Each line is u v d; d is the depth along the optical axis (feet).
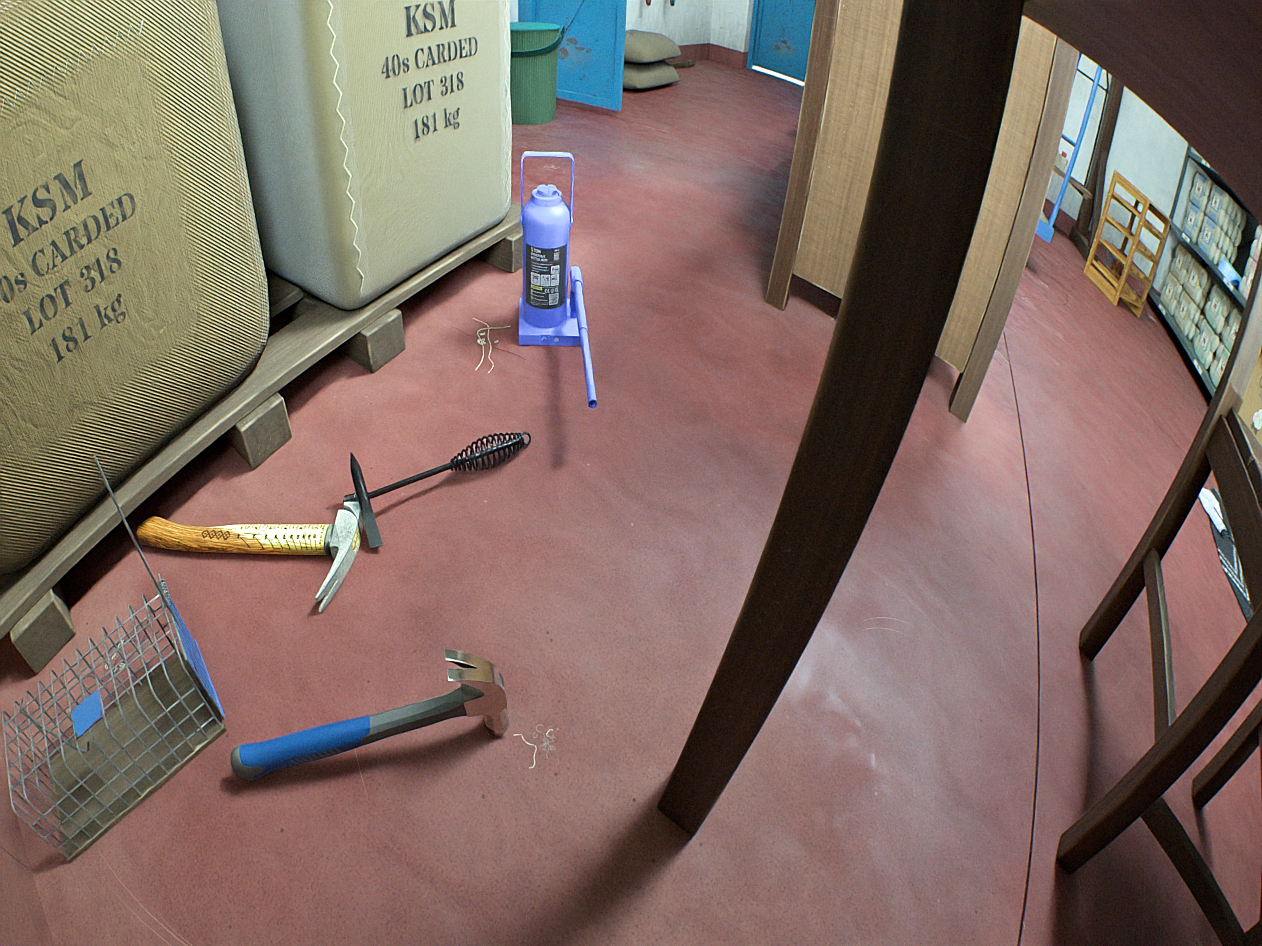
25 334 1.683
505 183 3.720
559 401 3.111
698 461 2.796
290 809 1.791
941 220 0.534
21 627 1.943
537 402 3.110
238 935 1.516
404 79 2.694
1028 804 1.517
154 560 2.486
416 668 2.134
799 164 3.168
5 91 1.243
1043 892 1.285
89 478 2.168
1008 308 2.466
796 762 1.818
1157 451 2.945
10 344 1.637
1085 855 1.194
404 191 3.036
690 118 7.602
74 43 1.392
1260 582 0.495
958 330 2.834
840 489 0.832
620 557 2.434
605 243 4.428
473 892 1.635
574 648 2.169
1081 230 7.038
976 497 2.596
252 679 2.102
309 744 1.765
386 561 2.457
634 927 1.543
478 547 2.491
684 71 10.798
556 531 2.535
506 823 1.769
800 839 1.647
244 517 2.644
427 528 2.567
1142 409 3.399
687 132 6.994
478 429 2.980
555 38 6.385
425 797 1.828
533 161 5.870
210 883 1.611
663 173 5.690
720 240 4.556
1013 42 0.353
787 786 1.768
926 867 1.493
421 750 1.932
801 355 3.430
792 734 1.886
